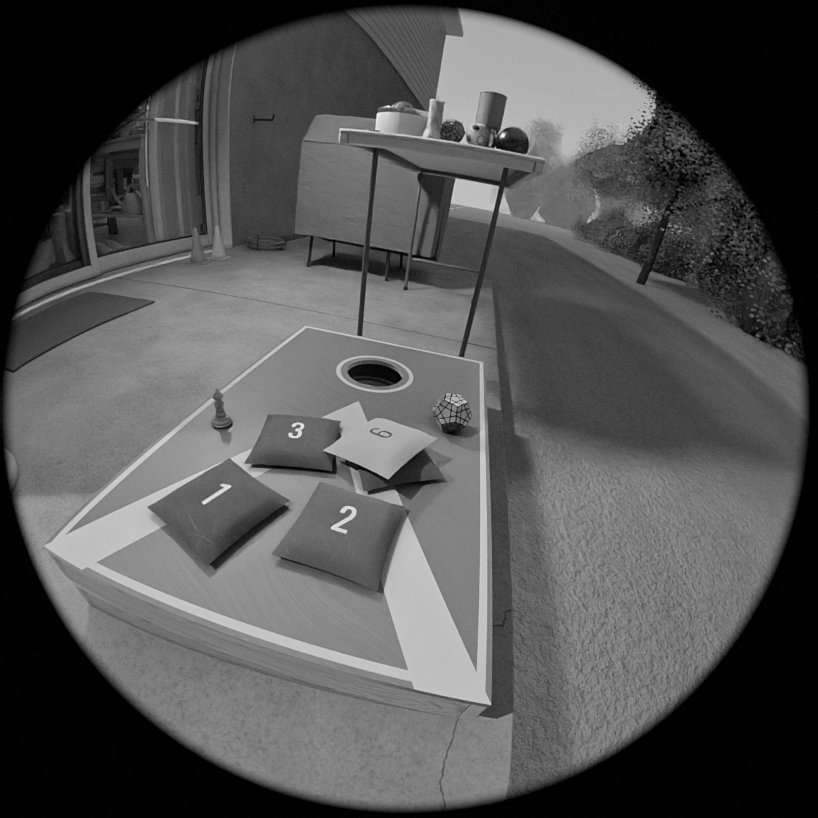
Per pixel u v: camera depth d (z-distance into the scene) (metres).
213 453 0.600
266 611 0.395
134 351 1.154
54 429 0.773
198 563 0.429
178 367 1.106
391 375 1.103
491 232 1.064
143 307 1.497
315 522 0.478
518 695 0.532
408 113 0.953
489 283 2.899
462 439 0.741
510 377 1.567
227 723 0.390
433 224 2.140
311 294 1.947
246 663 0.440
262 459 0.583
